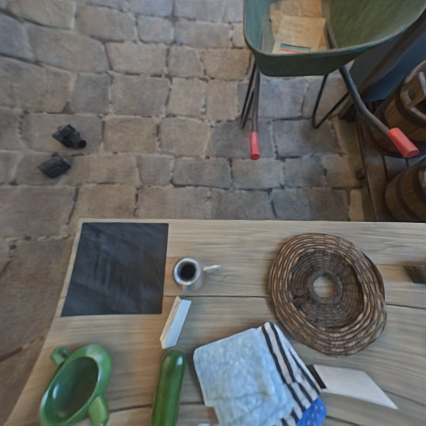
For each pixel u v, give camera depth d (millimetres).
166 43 1760
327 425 452
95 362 467
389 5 1099
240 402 417
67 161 1420
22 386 1129
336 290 504
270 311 499
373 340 479
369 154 1375
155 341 481
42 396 437
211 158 1480
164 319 493
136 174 1441
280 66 1083
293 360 441
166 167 1454
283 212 1367
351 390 431
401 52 1197
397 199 1155
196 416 449
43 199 1382
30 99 1584
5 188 1399
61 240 1312
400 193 1134
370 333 479
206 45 1757
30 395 465
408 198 1098
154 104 1599
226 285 514
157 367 468
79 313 496
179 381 427
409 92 1380
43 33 1727
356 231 554
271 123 1562
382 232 554
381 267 530
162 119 1562
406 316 503
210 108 1593
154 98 1613
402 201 1127
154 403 423
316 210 1373
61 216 1352
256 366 427
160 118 1568
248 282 516
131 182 1422
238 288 512
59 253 1289
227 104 1603
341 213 1367
